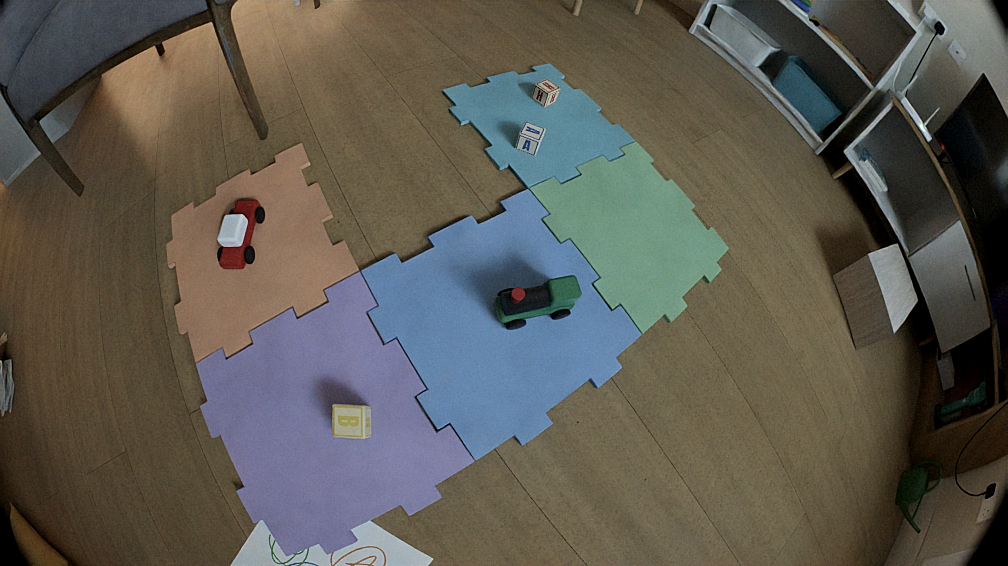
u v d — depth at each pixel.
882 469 0.408
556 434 0.418
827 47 0.793
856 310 0.563
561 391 0.435
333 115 0.602
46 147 0.254
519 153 0.605
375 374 0.409
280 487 0.319
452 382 0.421
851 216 0.814
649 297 0.517
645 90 0.803
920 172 0.617
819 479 0.405
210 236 0.446
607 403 0.445
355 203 0.523
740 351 0.509
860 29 0.599
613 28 0.967
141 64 0.652
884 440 0.449
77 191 0.402
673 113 0.779
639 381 0.465
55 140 0.455
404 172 0.562
